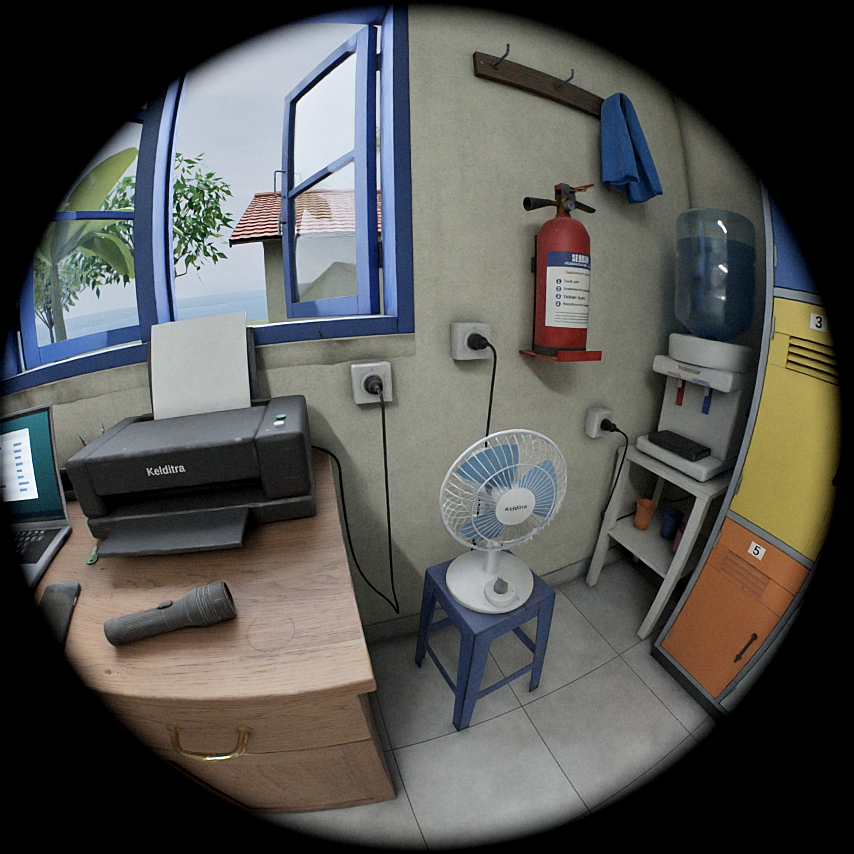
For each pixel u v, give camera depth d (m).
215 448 0.430
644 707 0.700
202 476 0.435
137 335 0.942
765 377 0.528
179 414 0.582
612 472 1.143
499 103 0.623
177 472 0.421
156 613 0.273
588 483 1.116
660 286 0.952
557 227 0.656
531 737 0.697
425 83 0.563
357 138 0.711
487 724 0.755
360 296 0.864
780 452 0.504
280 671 0.267
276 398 0.640
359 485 0.848
